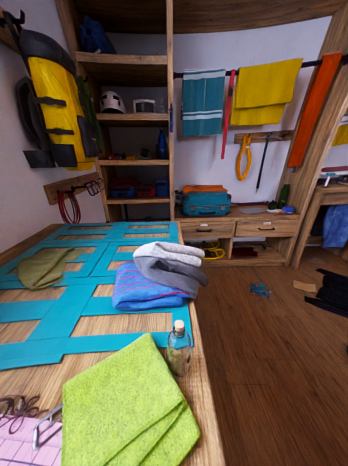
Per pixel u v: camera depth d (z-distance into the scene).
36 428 0.278
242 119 1.644
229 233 1.938
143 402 0.282
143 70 1.459
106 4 1.403
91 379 0.306
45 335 0.399
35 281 0.537
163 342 0.373
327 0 1.531
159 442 0.254
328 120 1.613
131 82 1.694
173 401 0.278
